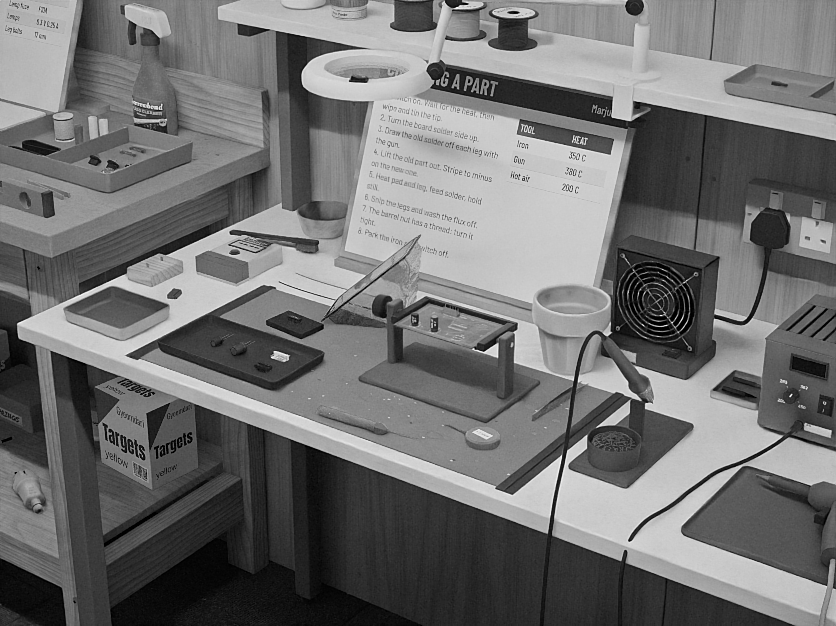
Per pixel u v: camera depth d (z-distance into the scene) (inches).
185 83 106.09
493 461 73.08
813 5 79.34
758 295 83.98
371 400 78.48
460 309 80.31
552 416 77.05
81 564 93.36
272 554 119.12
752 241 83.29
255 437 113.97
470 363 81.56
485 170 88.55
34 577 117.83
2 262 95.94
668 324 81.21
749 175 84.74
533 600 104.99
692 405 78.28
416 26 88.75
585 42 86.82
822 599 63.33
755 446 74.57
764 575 64.85
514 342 77.27
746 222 84.05
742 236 86.28
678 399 78.85
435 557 108.99
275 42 101.09
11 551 107.48
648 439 74.35
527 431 75.67
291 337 85.02
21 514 109.16
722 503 69.64
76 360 87.81
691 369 80.69
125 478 113.61
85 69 111.38
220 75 104.93
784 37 80.84
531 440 74.88
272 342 83.86
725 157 85.20
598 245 84.81
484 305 88.36
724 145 84.98
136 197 95.65
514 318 87.44
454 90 89.58
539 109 86.64
